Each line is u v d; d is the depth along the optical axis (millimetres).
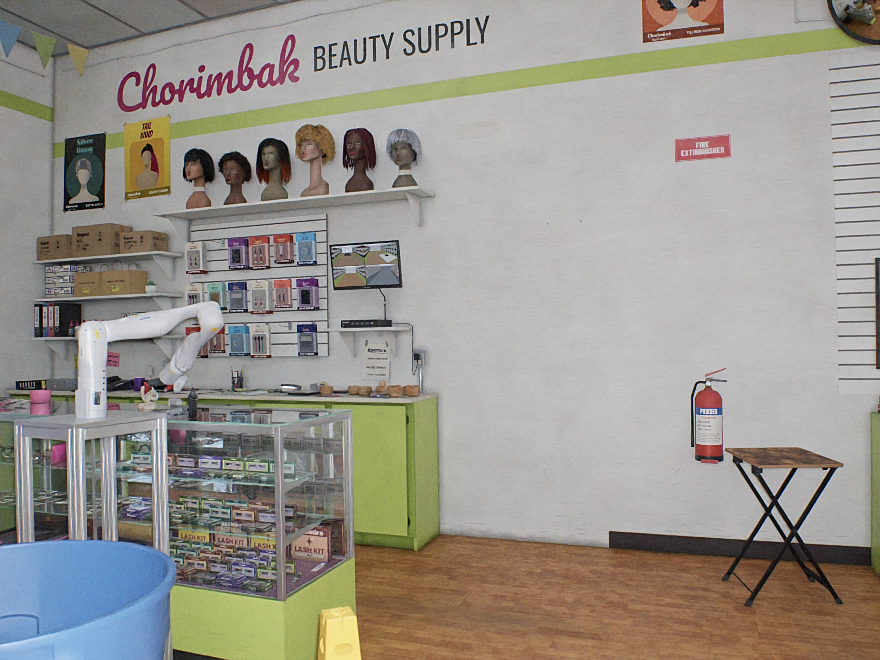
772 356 3814
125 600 1566
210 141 5124
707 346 3933
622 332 4097
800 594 3265
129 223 5387
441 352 4487
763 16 3831
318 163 4633
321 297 4767
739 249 3876
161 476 2475
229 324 5028
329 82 4781
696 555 3919
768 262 3823
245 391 4681
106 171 5475
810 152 3749
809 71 3750
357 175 4505
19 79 5385
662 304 4019
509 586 3495
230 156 4776
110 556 1583
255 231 4956
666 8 4012
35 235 5528
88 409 2349
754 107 3849
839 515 3689
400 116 4595
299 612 2529
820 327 3730
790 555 3769
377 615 3143
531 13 4293
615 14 4115
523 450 4298
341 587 2831
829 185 3716
